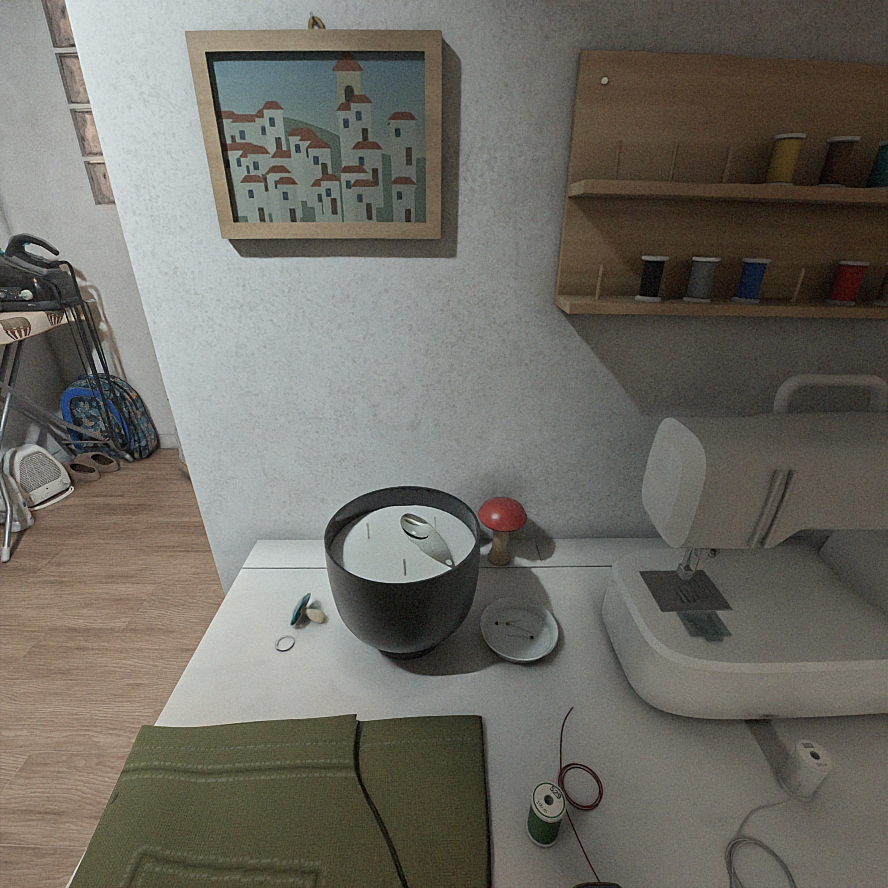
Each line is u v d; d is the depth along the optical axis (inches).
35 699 47.10
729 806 14.22
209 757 14.75
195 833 12.88
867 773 15.00
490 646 19.16
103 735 43.93
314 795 13.87
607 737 16.30
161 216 18.83
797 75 16.59
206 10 15.82
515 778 15.05
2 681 48.86
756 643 15.95
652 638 16.27
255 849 12.63
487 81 16.96
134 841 12.33
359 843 12.87
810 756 13.95
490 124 17.59
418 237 18.94
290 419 23.12
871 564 17.67
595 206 18.57
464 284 20.30
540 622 20.95
